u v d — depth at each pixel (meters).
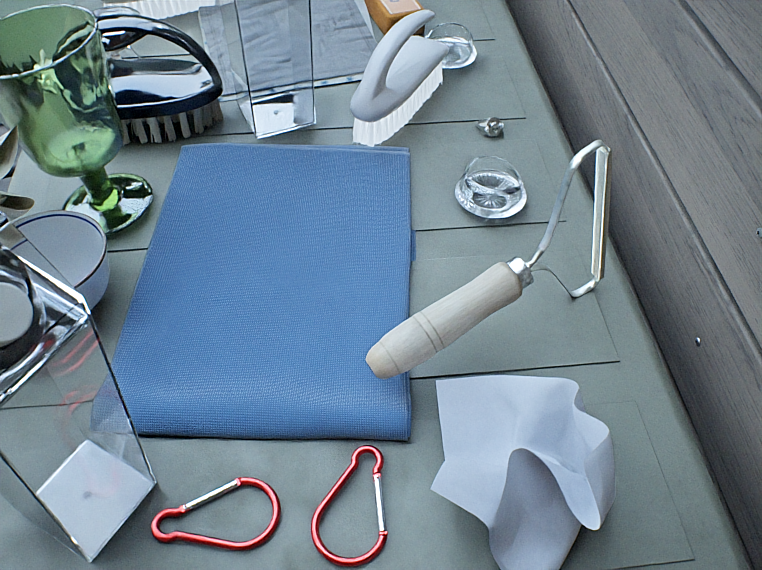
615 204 0.727
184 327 0.523
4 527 0.429
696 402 0.591
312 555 0.421
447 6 0.836
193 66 0.668
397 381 0.492
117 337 0.522
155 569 0.414
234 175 0.632
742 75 0.507
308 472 0.455
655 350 0.525
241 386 0.487
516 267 0.474
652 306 0.660
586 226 0.603
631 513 0.439
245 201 0.611
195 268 0.561
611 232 0.743
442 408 0.469
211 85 0.649
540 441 0.454
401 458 0.462
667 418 0.484
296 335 0.519
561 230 0.600
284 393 0.480
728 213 0.525
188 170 0.636
